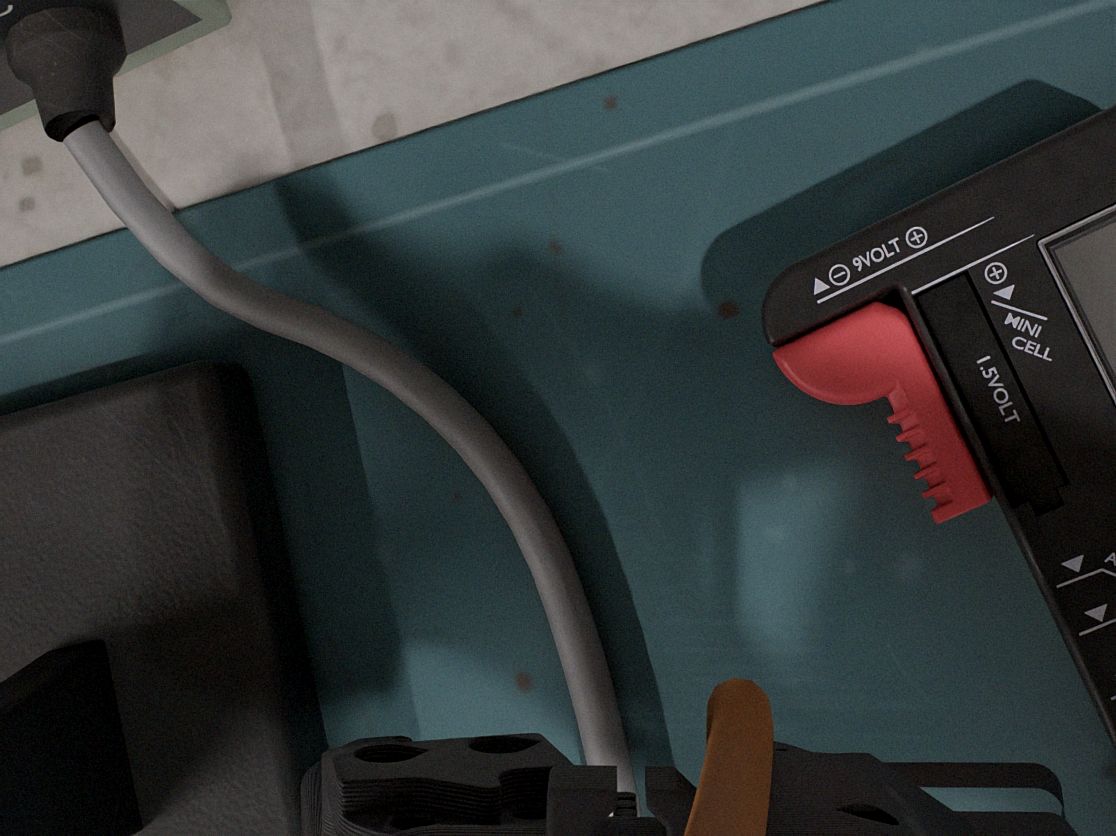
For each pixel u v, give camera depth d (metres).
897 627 0.275
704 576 0.285
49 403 0.312
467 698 0.299
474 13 0.303
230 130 0.319
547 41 0.299
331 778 0.149
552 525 0.289
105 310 0.323
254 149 0.317
